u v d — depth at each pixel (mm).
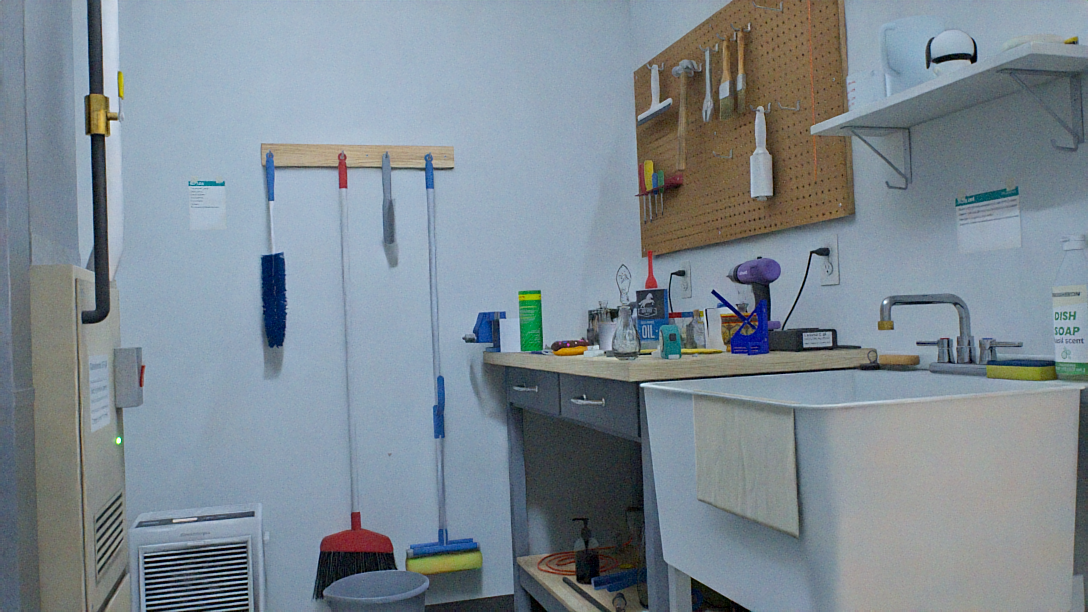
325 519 2791
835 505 1177
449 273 2928
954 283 1693
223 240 2731
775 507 1250
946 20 1689
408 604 2477
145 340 2659
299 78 2811
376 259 2862
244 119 2759
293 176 2796
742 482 1336
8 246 1196
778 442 1238
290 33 2807
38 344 1327
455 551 2835
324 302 2811
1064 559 1289
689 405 1505
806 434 1186
